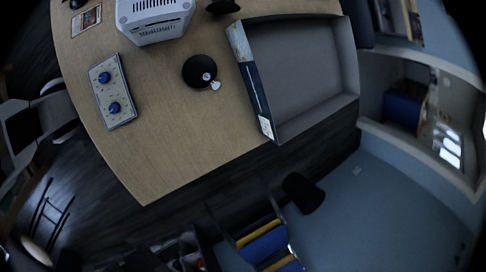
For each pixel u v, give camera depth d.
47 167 0.623
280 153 1.551
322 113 0.429
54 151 0.659
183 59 0.290
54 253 0.840
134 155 0.334
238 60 0.324
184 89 0.321
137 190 0.373
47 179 0.669
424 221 0.794
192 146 0.388
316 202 1.600
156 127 0.331
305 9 0.315
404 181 1.296
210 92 0.347
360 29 0.448
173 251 0.281
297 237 1.443
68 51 0.149
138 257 0.229
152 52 0.255
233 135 0.419
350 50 0.367
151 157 0.355
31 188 0.388
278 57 0.364
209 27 0.274
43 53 0.301
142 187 0.376
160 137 0.345
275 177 1.672
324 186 1.815
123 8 0.101
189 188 1.320
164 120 0.333
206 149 0.406
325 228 1.399
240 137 0.430
